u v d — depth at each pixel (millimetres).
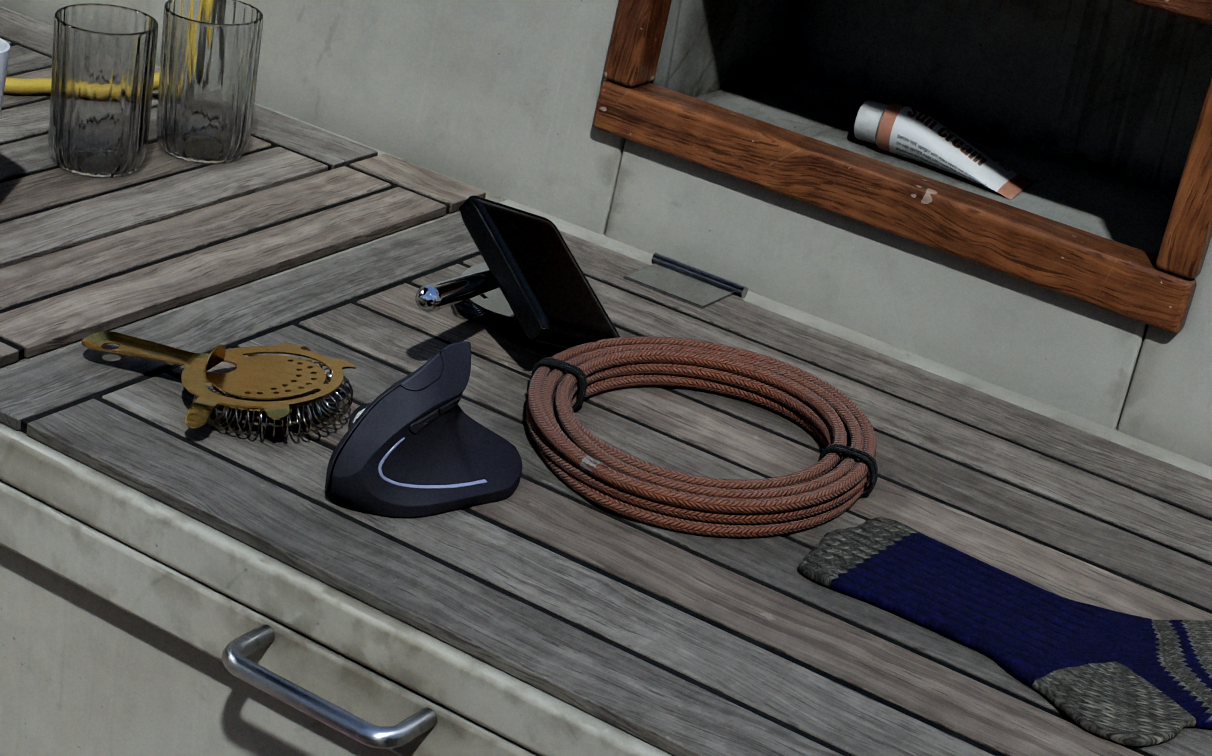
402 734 1076
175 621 1178
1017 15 1636
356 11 1687
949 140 1570
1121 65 1604
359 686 1118
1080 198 1569
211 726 1212
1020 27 1638
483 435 1229
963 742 1064
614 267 1534
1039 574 1227
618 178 1594
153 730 1238
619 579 1156
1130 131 1613
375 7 1677
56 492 1202
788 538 1224
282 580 1128
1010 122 1661
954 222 1456
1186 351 1402
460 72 1648
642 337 1377
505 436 1280
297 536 1144
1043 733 1081
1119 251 1414
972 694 1103
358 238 1519
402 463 1171
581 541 1183
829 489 1231
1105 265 1409
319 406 1255
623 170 1590
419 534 1165
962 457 1345
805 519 1227
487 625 1094
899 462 1327
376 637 1103
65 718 1276
